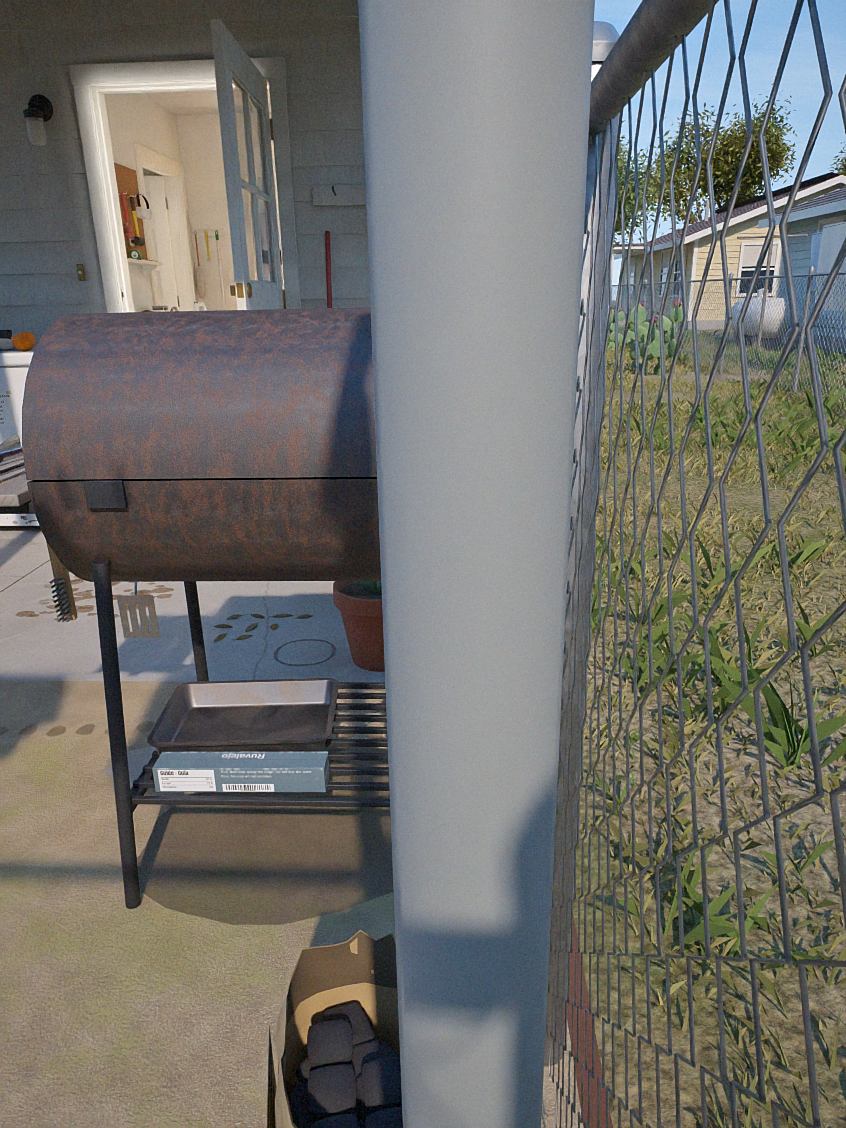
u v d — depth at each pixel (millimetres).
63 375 1156
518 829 247
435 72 176
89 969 1280
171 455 1139
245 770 1361
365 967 896
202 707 1658
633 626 2587
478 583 215
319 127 3600
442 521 212
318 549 1212
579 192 195
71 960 1298
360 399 1122
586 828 743
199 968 1277
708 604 2695
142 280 5467
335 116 3584
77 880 1477
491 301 190
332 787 1394
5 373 3458
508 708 231
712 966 1272
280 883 1459
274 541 1199
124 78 3553
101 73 3550
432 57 175
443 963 266
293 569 1266
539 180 184
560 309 200
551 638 233
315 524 1175
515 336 195
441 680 229
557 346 203
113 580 1344
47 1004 1217
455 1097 287
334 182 3680
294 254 3777
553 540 222
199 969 1275
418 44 175
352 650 2296
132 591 2950
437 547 215
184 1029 1171
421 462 208
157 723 1501
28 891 1452
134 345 1178
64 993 1236
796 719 1967
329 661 2348
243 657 2386
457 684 228
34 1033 1170
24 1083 1095
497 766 237
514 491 208
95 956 1305
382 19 180
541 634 229
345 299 3862
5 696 2177
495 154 180
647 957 514
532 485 209
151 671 2309
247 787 1373
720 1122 1049
